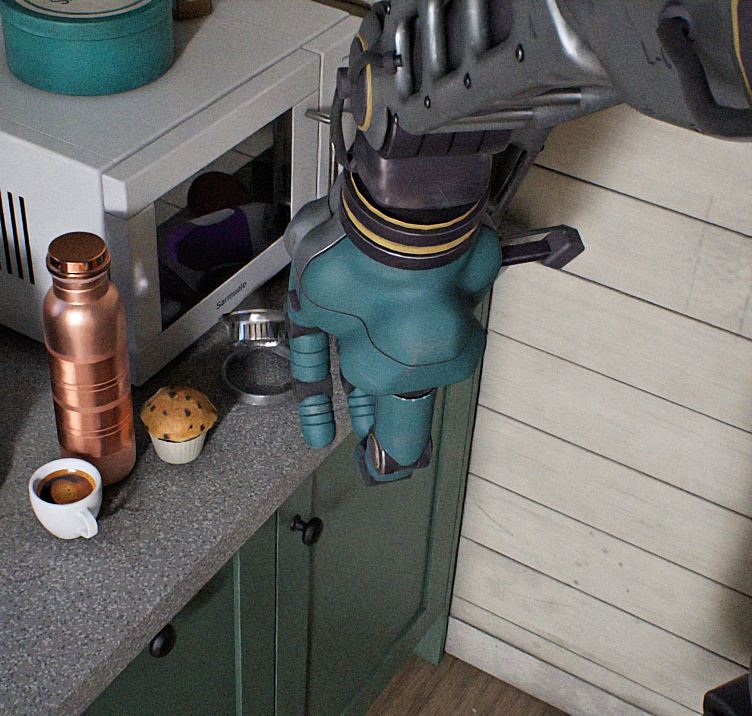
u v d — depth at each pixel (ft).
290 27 5.084
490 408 6.512
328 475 5.196
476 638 7.430
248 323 4.655
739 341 5.538
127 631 3.883
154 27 4.562
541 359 6.160
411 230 2.369
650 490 6.226
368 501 5.693
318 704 6.083
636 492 6.279
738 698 2.025
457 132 2.150
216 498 4.330
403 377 2.581
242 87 4.693
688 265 5.480
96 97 4.565
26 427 4.547
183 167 4.409
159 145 4.346
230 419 4.636
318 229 2.585
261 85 4.713
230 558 4.622
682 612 6.527
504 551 6.976
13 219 4.539
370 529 5.842
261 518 4.404
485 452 6.671
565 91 1.823
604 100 1.743
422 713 7.317
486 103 1.587
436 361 2.551
